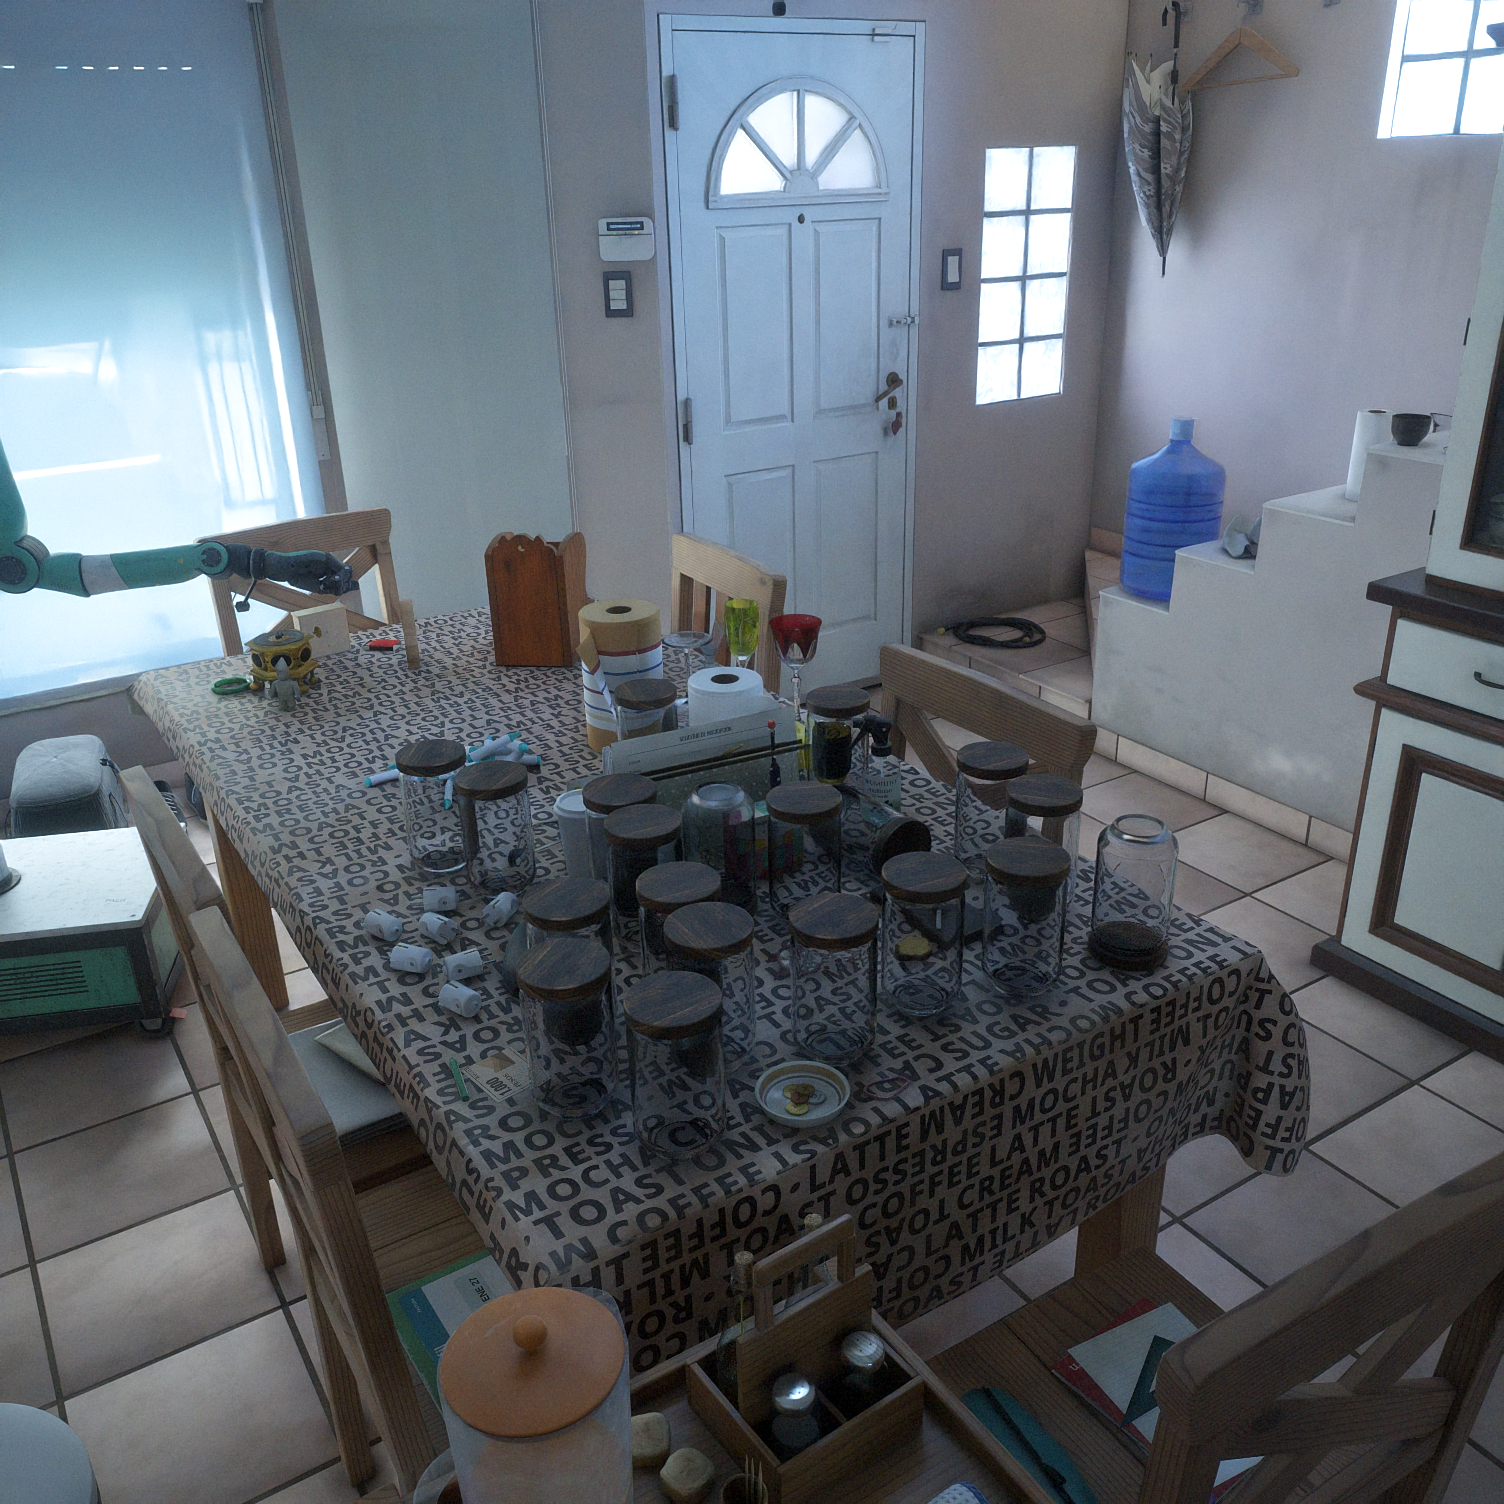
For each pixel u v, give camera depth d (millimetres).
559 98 3613
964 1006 1593
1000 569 4860
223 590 3189
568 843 1874
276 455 3912
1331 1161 2466
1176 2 4119
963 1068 1481
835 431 4278
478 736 2388
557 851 1980
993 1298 2192
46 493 3627
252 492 3910
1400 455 3103
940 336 4375
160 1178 2507
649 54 3564
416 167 3662
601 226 3712
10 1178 2518
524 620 2672
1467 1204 1066
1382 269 3836
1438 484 3044
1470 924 2716
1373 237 3836
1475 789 2639
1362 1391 1129
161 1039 2911
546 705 2517
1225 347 4339
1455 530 2576
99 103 3403
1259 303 4197
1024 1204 1584
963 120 4152
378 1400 1359
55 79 3338
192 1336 2164
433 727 2432
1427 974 2824
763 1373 1069
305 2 3514
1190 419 3749
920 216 4179
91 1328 2184
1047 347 4647
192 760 2365
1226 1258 2260
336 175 3680
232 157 3601
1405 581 2685
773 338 4047
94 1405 2047
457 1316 1586
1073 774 2022
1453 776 2675
